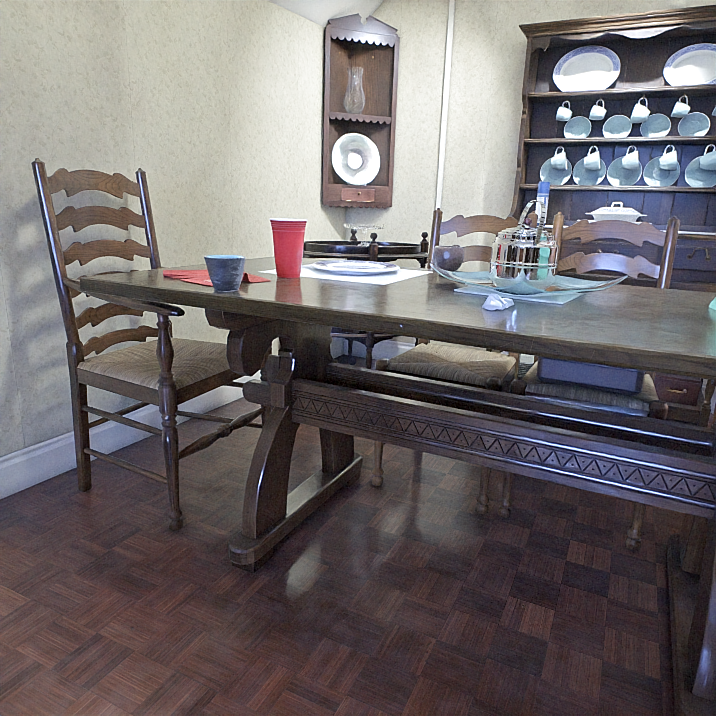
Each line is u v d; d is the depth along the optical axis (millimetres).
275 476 1523
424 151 3164
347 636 1272
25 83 1679
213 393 2611
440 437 1359
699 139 2451
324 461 1845
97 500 1805
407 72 3108
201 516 1735
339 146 3249
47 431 1915
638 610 1388
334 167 3232
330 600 1386
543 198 2527
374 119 3146
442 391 1536
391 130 3191
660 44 2550
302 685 1138
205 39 2264
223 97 2401
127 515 1726
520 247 1269
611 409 1567
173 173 2225
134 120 2030
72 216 1734
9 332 1750
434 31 2997
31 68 1687
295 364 1531
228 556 1544
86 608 1330
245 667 1178
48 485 1888
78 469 1837
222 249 2539
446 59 2988
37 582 1414
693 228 2646
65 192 1841
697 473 1118
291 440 1571
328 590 1422
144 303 1485
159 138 2140
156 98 2100
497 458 1304
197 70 2252
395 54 3089
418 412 1371
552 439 1235
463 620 1334
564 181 2816
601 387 1604
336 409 1481
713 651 1022
